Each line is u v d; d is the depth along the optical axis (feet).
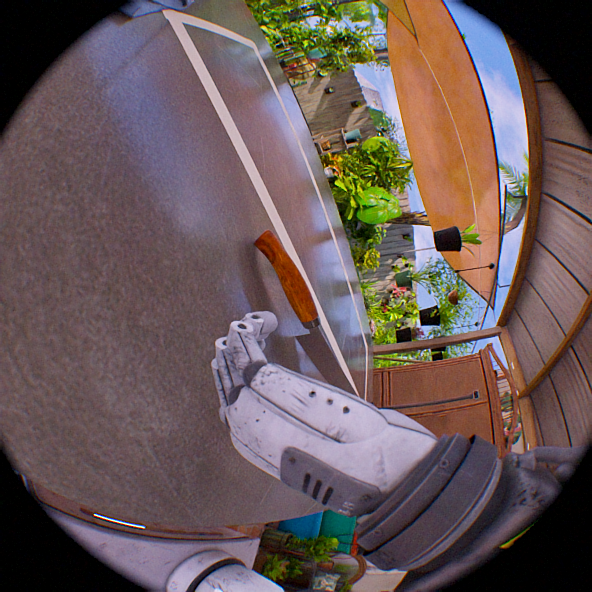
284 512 0.704
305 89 12.377
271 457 0.267
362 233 14.675
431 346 7.821
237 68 0.853
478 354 5.518
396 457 0.197
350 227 15.127
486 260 6.749
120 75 0.289
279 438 0.254
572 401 2.242
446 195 8.115
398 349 8.245
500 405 4.071
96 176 0.309
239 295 0.739
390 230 19.860
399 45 5.222
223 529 1.110
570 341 2.668
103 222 0.335
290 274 0.871
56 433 0.177
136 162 0.401
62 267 0.254
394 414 0.250
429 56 3.967
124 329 0.365
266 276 0.919
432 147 7.432
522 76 1.580
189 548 0.600
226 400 0.362
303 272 1.309
